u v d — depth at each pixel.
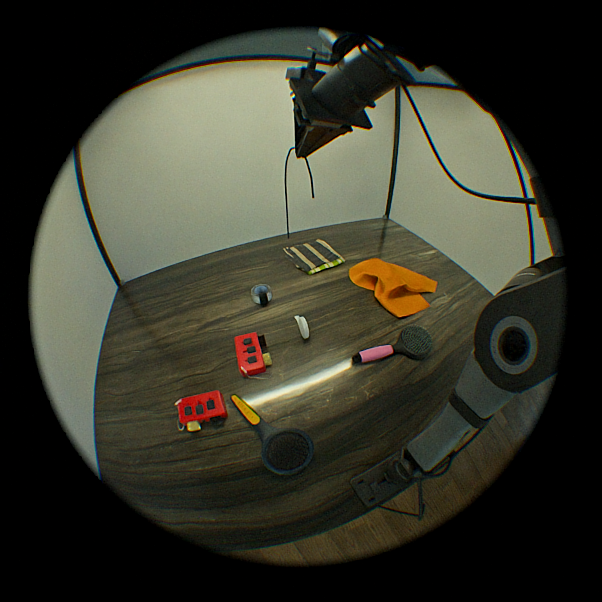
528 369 0.060
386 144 0.831
